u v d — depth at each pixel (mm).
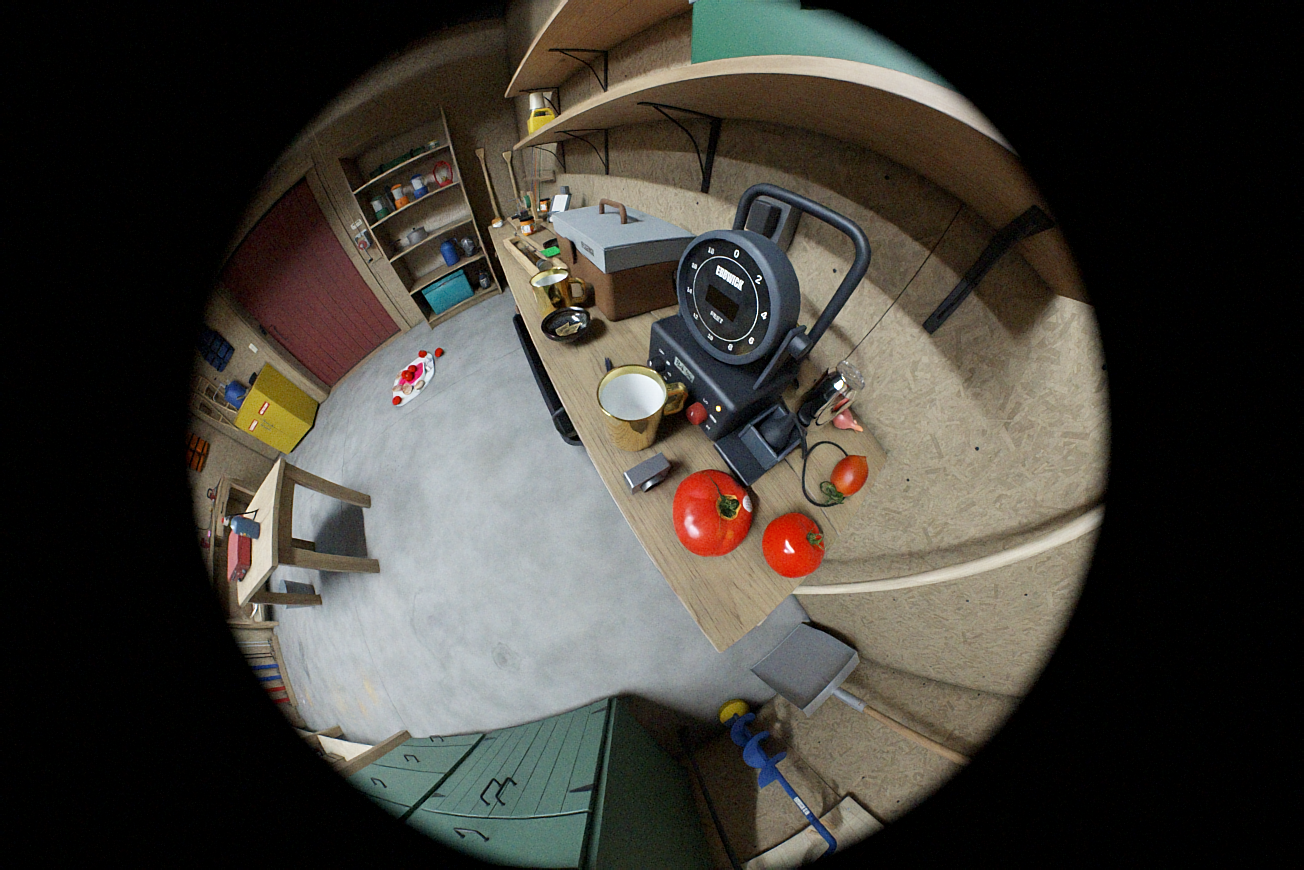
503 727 496
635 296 412
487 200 1292
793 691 512
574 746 337
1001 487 116
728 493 254
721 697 674
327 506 840
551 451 1222
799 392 393
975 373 140
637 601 913
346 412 1247
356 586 665
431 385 1400
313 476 527
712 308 237
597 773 220
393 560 826
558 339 377
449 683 563
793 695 493
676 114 230
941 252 114
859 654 534
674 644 820
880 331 271
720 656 786
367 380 1427
